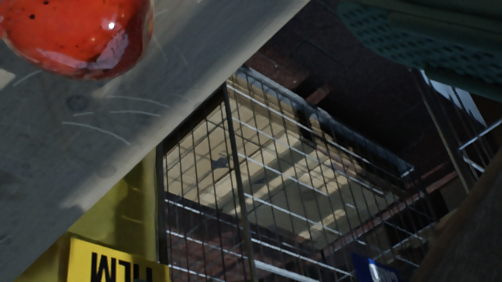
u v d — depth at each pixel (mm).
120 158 398
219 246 2135
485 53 132
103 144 385
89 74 272
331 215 1759
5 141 370
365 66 1565
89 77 274
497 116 1225
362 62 1553
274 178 1580
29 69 331
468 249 67
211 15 321
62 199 422
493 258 65
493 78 141
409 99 1688
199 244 2105
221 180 1549
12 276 488
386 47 167
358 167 1610
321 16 1421
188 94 363
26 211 426
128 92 354
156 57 337
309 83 1582
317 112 1558
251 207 1667
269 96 1494
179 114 374
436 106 1272
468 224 69
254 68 1514
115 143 386
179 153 1330
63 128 369
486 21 125
